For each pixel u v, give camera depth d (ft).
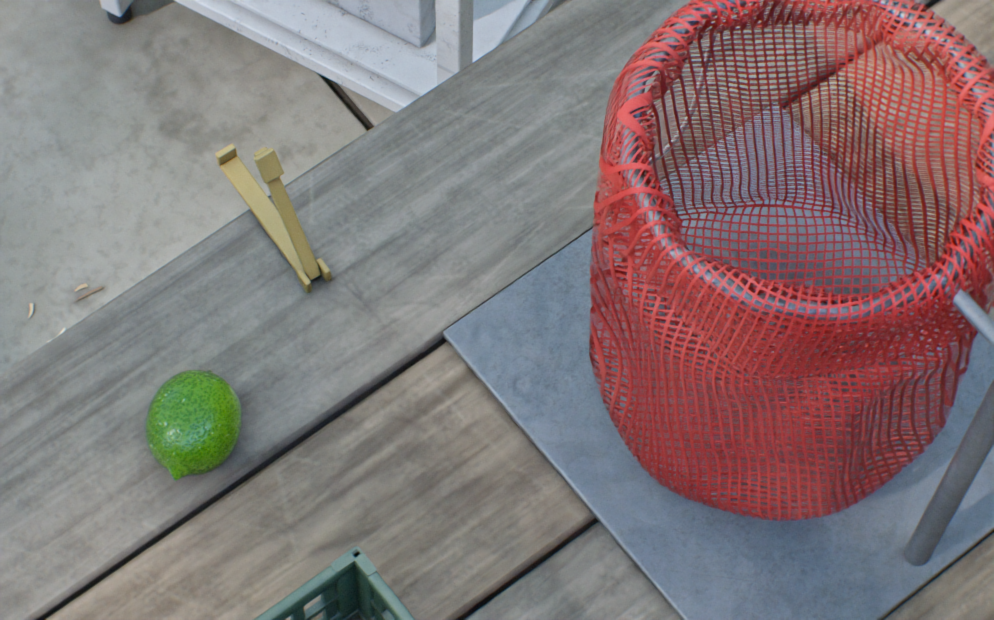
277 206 4.187
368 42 7.148
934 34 3.550
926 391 3.785
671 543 4.101
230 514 4.133
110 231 7.413
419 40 7.096
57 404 4.211
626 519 4.118
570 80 4.505
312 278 4.296
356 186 4.403
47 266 7.359
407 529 4.127
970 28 4.574
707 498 3.980
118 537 4.109
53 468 4.160
